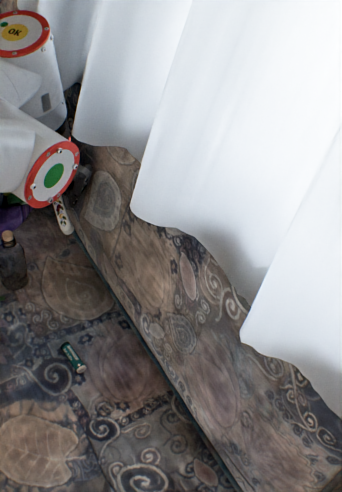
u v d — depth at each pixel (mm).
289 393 761
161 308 945
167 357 958
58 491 896
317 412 732
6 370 995
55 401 973
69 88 1041
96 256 1069
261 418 809
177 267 895
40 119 874
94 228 1052
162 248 915
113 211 997
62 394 980
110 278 1047
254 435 827
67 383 991
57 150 731
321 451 747
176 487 912
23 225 1161
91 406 972
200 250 847
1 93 790
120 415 968
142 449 940
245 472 859
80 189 988
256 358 797
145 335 1003
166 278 921
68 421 956
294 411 759
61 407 968
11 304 1061
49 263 1118
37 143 725
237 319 813
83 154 1041
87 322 1057
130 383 1001
